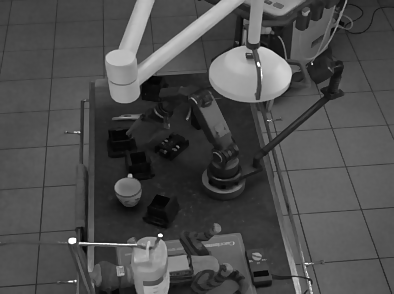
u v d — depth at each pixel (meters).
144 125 2.413
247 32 1.422
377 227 2.966
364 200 3.077
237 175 2.114
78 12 4.161
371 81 3.680
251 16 1.315
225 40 3.951
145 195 2.178
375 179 3.168
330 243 2.905
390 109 3.518
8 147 3.325
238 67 1.406
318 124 3.438
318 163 3.243
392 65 3.780
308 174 3.192
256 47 1.382
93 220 2.173
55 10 4.177
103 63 3.801
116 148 2.274
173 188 2.199
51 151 3.305
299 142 3.345
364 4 4.216
